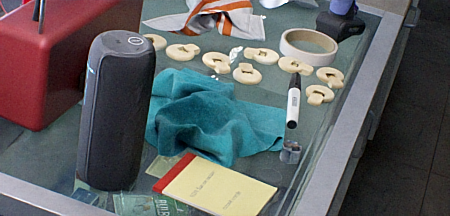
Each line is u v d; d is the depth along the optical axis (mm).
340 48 1708
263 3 1577
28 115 1118
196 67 1815
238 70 1352
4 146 2660
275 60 1401
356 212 2706
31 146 2697
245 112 1268
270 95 1795
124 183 1059
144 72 988
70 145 2738
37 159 2648
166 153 1142
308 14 1697
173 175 1109
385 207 2753
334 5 1481
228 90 1255
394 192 2829
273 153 1851
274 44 1744
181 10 1769
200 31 1438
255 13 1727
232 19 1460
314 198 1128
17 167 2598
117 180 1053
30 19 1102
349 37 1693
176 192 1082
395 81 3460
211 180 1114
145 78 994
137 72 982
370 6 1662
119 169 1042
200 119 1181
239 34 1450
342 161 1210
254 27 1500
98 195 1546
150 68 1002
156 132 1182
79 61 1157
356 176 2868
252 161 1874
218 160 1158
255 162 1873
